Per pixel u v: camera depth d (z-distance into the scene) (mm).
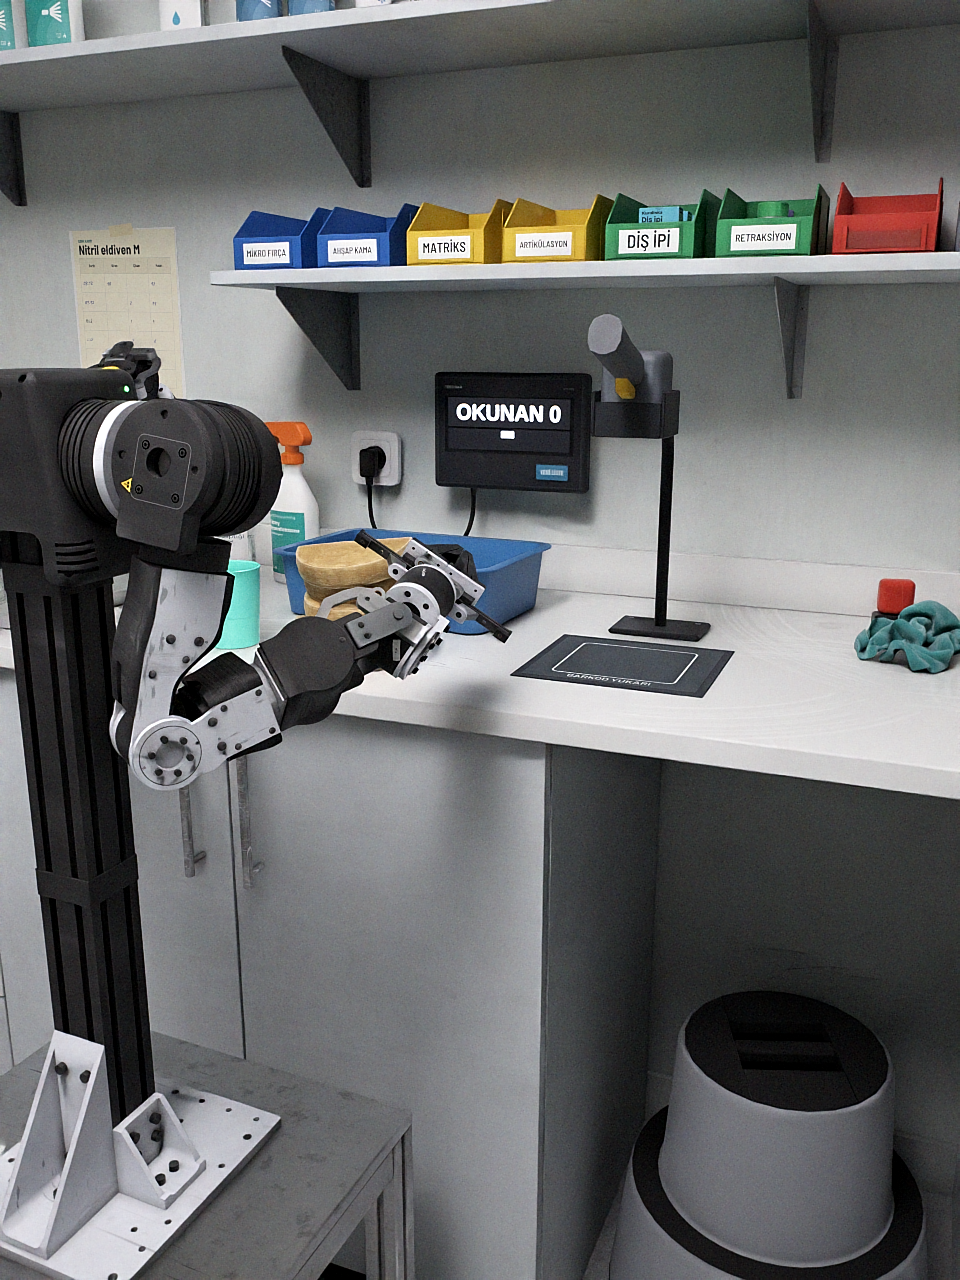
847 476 1532
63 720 943
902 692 1213
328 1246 1055
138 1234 1012
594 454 1659
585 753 1303
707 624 1474
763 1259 1343
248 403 1860
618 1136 1696
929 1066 1692
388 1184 1177
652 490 1639
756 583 1596
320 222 1533
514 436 1631
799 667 1306
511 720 1147
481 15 1327
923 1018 1677
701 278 1352
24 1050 1588
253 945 1379
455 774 1211
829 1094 1333
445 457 1680
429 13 1328
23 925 1527
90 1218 1029
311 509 1713
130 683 842
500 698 1188
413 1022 1314
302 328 1623
